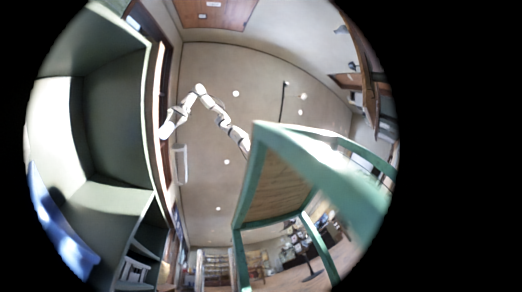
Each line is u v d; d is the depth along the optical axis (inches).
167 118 24.32
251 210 13.88
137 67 8.14
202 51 56.29
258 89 66.15
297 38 25.04
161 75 47.40
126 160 12.26
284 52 44.83
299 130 8.23
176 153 69.46
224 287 58.60
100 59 5.46
